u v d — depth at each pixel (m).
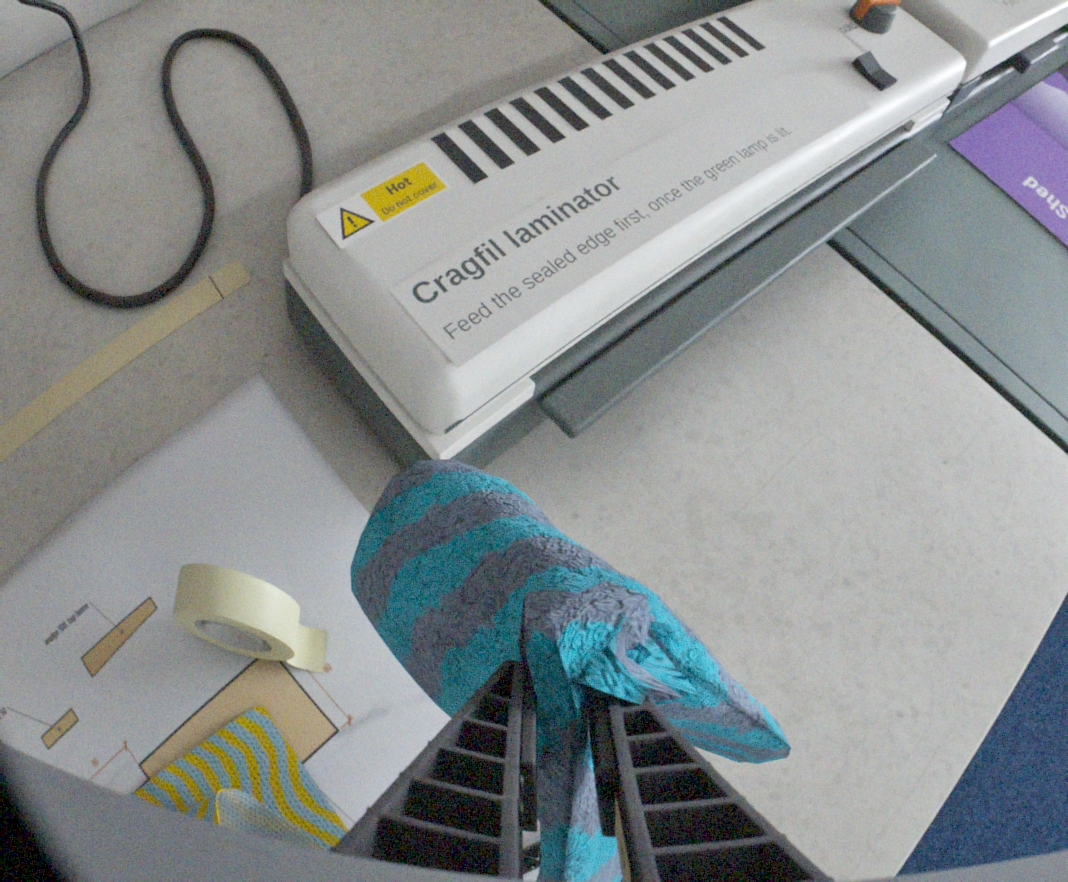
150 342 0.323
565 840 0.112
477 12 0.559
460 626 0.131
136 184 0.359
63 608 0.234
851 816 0.354
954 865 1.222
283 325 0.367
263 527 0.310
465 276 0.326
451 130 0.367
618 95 0.426
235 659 0.272
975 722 0.409
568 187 0.376
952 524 0.478
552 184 0.374
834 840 0.344
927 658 0.421
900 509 0.469
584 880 0.126
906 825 0.361
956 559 0.465
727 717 0.156
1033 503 0.512
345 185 0.323
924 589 0.445
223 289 0.359
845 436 0.482
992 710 0.417
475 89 0.515
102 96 0.372
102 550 0.259
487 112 0.381
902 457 0.491
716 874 0.078
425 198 0.338
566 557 0.134
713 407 0.457
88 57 0.378
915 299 0.572
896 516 0.465
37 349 0.282
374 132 0.459
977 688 0.422
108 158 0.356
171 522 0.286
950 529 0.475
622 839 0.085
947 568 0.459
